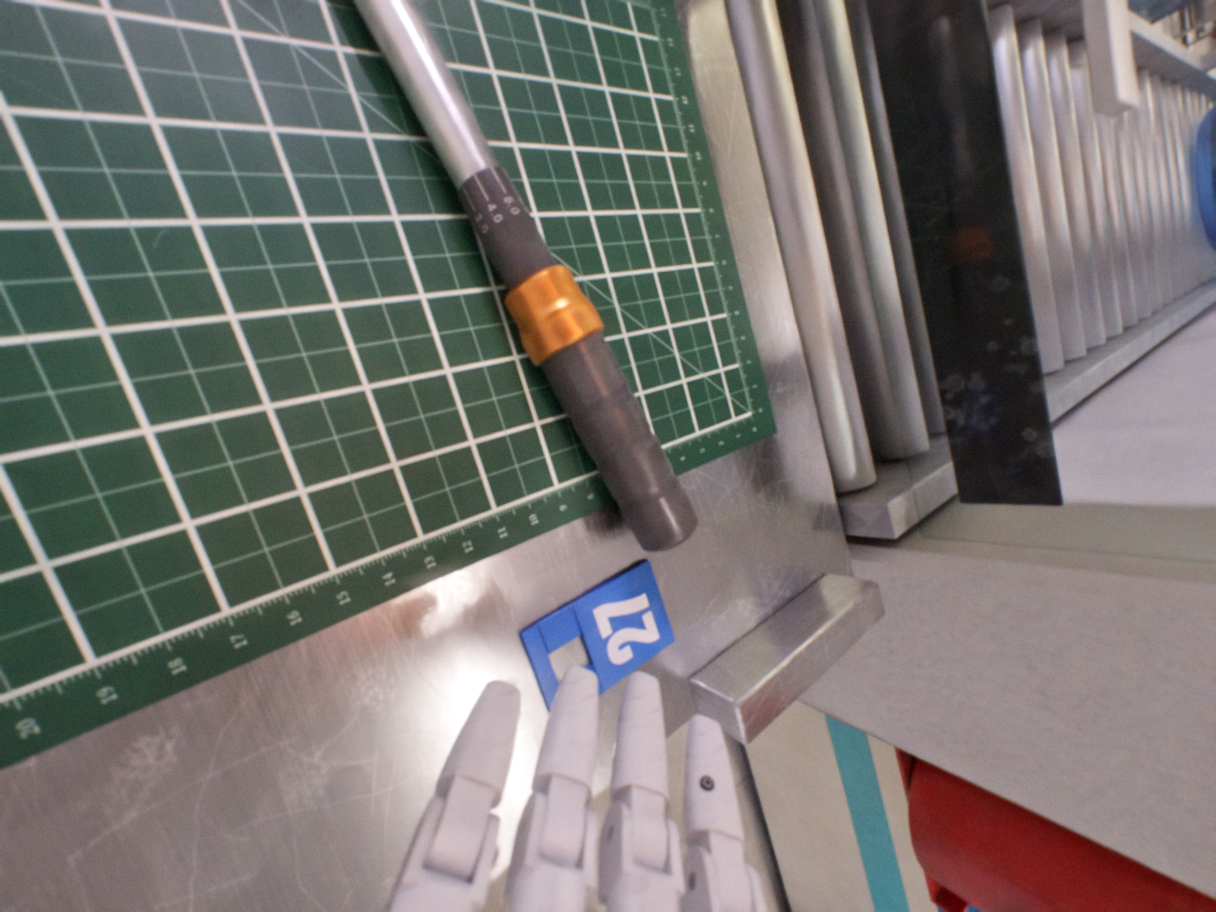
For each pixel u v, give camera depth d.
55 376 0.107
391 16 0.133
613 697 0.186
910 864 0.718
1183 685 0.196
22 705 0.103
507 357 0.165
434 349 0.151
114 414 0.112
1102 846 0.279
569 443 0.177
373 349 0.142
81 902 0.109
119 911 0.112
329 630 0.136
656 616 0.196
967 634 0.262
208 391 0.121
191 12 0.122
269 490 0.127
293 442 0.130
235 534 0.123
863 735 0.711
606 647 0.182
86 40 0.112
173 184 0.119
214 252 0.123
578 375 0.152
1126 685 0.212
